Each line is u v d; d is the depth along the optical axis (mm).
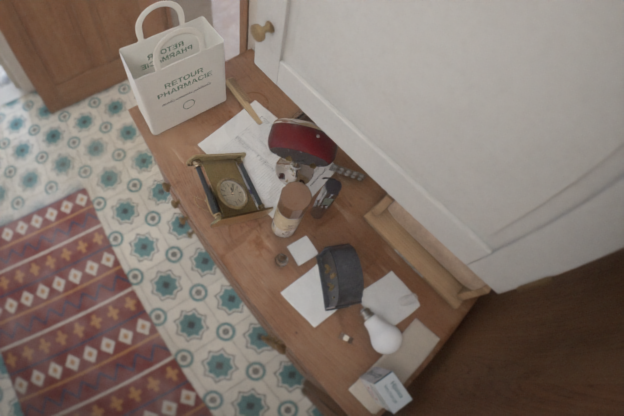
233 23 2474
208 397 792
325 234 651
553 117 216
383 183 436
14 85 1871
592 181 193
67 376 779
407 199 402
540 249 240
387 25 346
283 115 907
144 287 1125
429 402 320
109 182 1498
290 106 931
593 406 119
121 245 1260
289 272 586
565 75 201
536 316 317
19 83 1806
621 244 164
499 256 288
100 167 1557
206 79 835
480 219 306
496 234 295
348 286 460
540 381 199
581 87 191
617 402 104
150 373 844
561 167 215
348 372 418
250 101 942
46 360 810
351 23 391
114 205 1408
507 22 234
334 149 670
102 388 768
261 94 963
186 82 796
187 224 1368
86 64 1766
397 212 582
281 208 543
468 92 284
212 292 1133
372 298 531
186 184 741
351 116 459
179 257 1244
